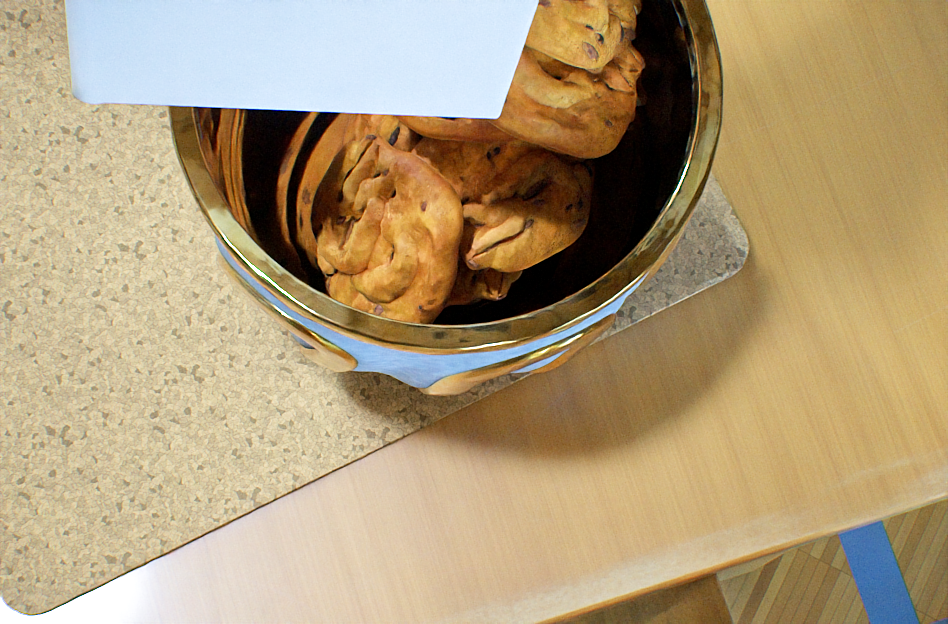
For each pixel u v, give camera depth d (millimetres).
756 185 888
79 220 863
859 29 910
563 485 849
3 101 875
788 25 909
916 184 892
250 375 850
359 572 835
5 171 867
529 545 842
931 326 876
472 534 842
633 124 812
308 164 845
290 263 811
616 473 852
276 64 608
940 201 891
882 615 1584
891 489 856
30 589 822
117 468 837
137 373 847
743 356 868
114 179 869
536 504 846
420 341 677
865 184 891
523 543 842
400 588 834
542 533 843
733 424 860
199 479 837
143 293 856
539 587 837
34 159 869
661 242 690
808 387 866
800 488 854
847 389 867
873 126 898
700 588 1122
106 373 847
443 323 837
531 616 834
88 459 837
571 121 714
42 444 837
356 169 740
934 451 862
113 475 836
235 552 834
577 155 719
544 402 858
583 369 862
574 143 713
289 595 831
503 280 783
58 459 836
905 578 1594
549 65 716
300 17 582
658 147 785
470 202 748
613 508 848
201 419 844
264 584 832
